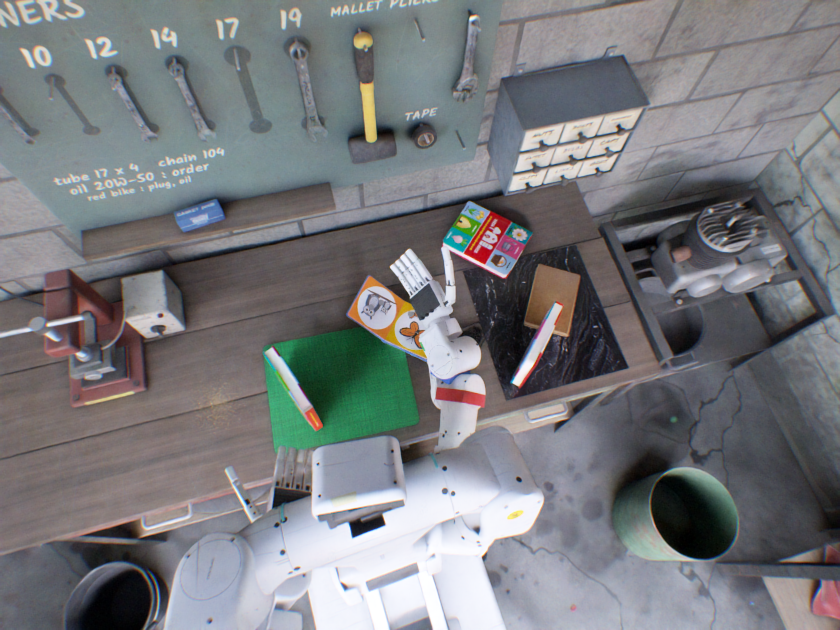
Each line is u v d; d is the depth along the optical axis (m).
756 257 1.771
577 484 2.194
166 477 1.340
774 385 2.285
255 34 1.000
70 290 1.270
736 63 1.470
